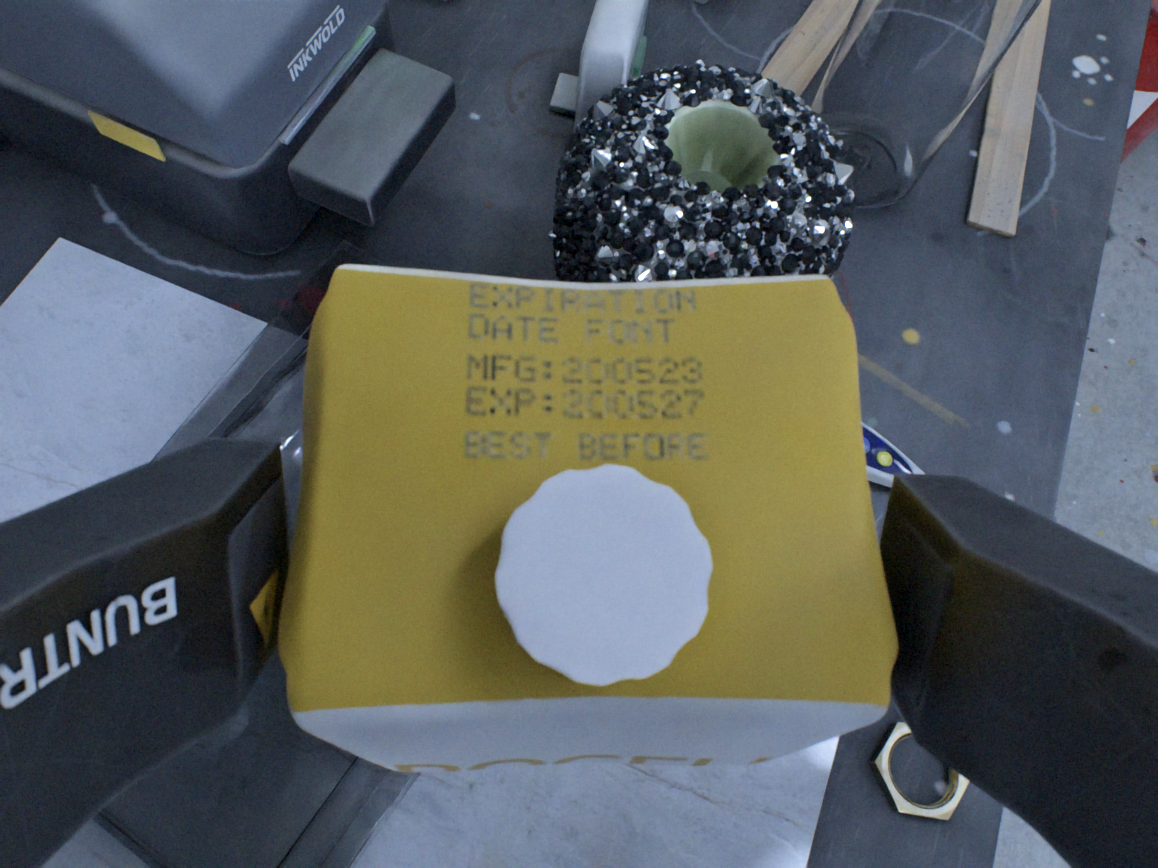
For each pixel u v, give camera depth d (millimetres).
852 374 99
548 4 466
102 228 386
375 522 88
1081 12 497
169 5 282
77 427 344
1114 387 1464
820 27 471
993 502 97
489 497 90
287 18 315
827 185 301
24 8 286
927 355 395
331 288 98
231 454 97
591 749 99
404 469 90
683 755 101
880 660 88
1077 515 1362
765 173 304
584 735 93
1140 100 1342
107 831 288
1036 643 81
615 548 79
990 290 413
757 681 87
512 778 305
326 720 83
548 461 92
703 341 99
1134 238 1600
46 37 296
